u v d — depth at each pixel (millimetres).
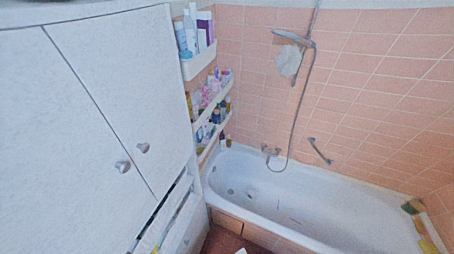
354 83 1082
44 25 260
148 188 592
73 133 327
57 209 340
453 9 791
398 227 1361
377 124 1191
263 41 1123
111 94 375
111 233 487
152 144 550
